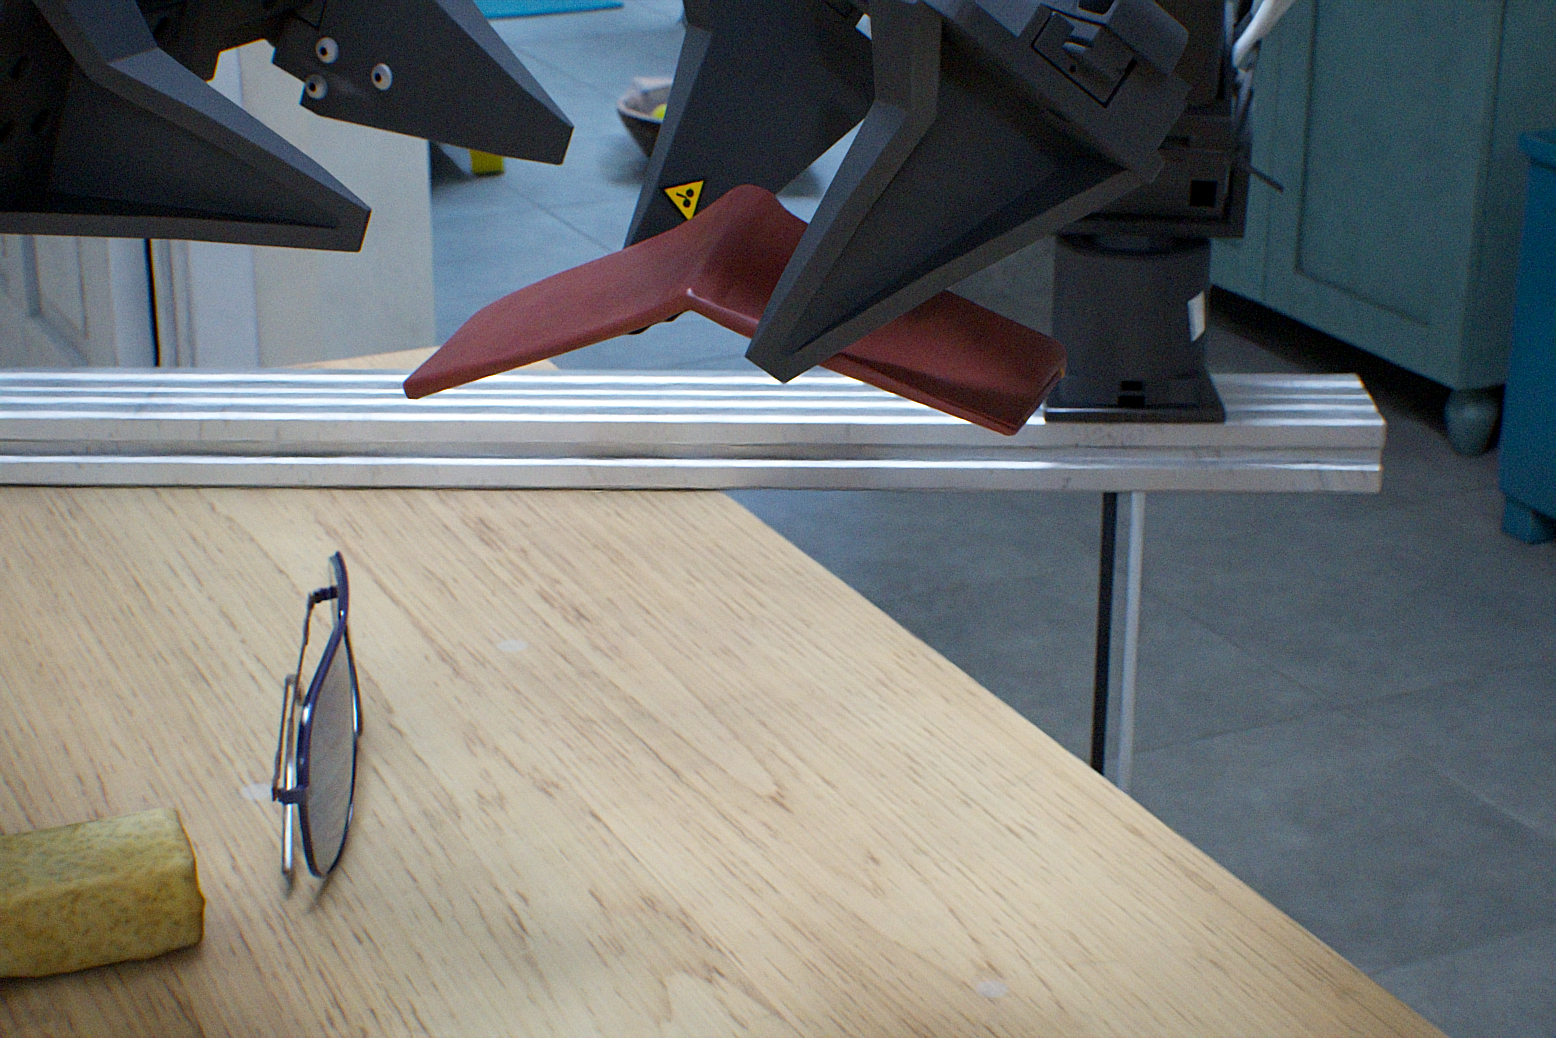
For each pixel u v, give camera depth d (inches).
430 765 33.64
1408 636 113.52
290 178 22.36
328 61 26.33
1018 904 30.45
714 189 24.36
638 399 42.95
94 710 35.09
